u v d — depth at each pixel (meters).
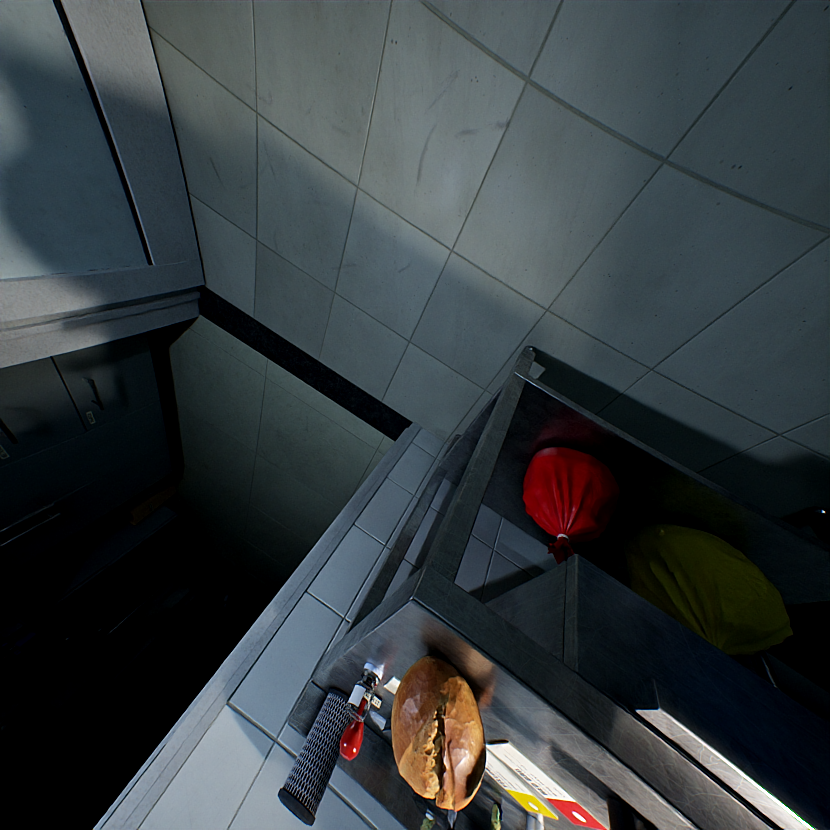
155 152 1.044
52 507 1.699
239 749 0.623
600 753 0.336
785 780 0.358
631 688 0.386
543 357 0.969
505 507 1.084
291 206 1.035
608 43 0.658
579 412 0.809
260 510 2.332
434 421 1.265
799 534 0.788
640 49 0.649
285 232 1.088
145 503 2.467
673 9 0.624
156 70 0.988
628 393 0.935
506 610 0.560
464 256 0.908
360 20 0.772
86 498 1.821
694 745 0.354
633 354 0.879
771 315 0.757
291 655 0.715
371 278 1.050
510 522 1.166
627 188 0.729
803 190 0.666
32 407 1.348
